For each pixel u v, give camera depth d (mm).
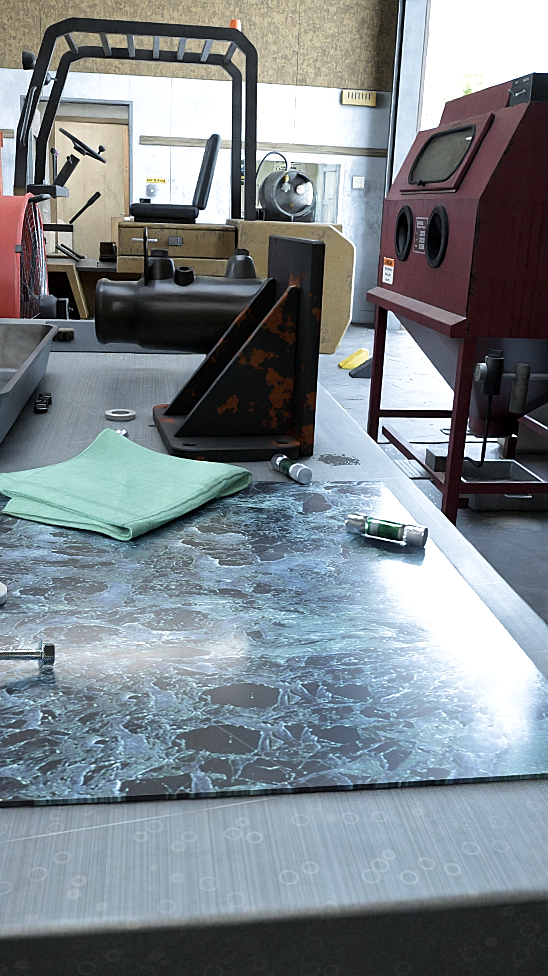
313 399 726
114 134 11599
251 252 5308
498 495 3386
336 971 267
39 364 922
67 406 884
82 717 346
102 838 284
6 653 372
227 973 261
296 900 262
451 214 2884
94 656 394
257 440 739
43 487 595
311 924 259
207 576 485
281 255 776
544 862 281
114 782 308
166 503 574
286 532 557
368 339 7954
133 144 8285
